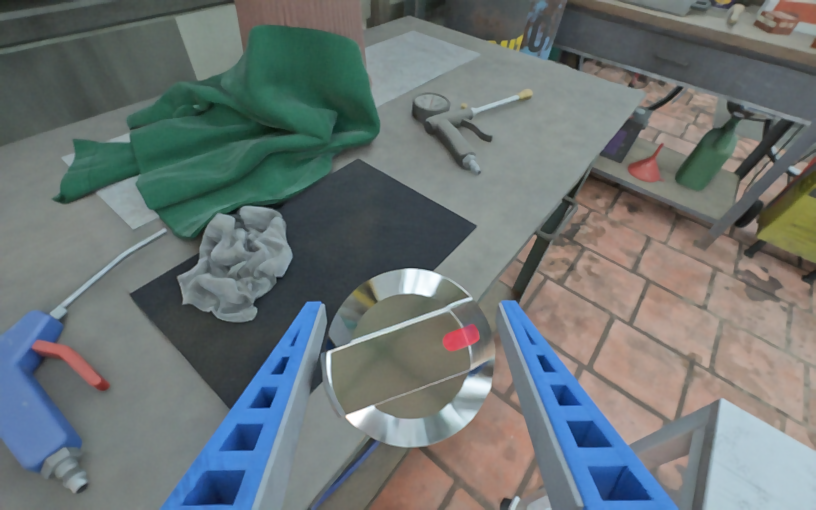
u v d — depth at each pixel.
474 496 0.963
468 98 0.645
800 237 1.469
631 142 1.700
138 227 0.388
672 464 1.043
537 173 0.505
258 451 0.064
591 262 1.550
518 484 0.987
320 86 0.484
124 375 0.287
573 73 0.750
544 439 0.070
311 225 0.404
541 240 1.043
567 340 1.291
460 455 1.025
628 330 1.335
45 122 0.601
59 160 0.459
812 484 0.316
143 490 0.239
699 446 0.353
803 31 1.234
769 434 0.343
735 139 1.569
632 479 0.061
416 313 0.103
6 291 0.330
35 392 0.256
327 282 0.354
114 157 0.434
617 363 1.244
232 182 0.428
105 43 0.610
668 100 2.209
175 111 0.500
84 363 0.274
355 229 0.404
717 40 1.221
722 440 0.336
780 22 1.178
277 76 0.463
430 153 0.522
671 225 1.747
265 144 0.431
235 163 0.433
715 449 0.331
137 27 0.632
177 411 0.272
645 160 1.698
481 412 1.106
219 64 0.770
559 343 1.281
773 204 1.447
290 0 0.430
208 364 0.293
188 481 0.060
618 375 1.215
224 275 0.348
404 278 0.108
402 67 0.708
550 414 0.071
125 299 0.332
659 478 1.017
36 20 0.535
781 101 1.223
